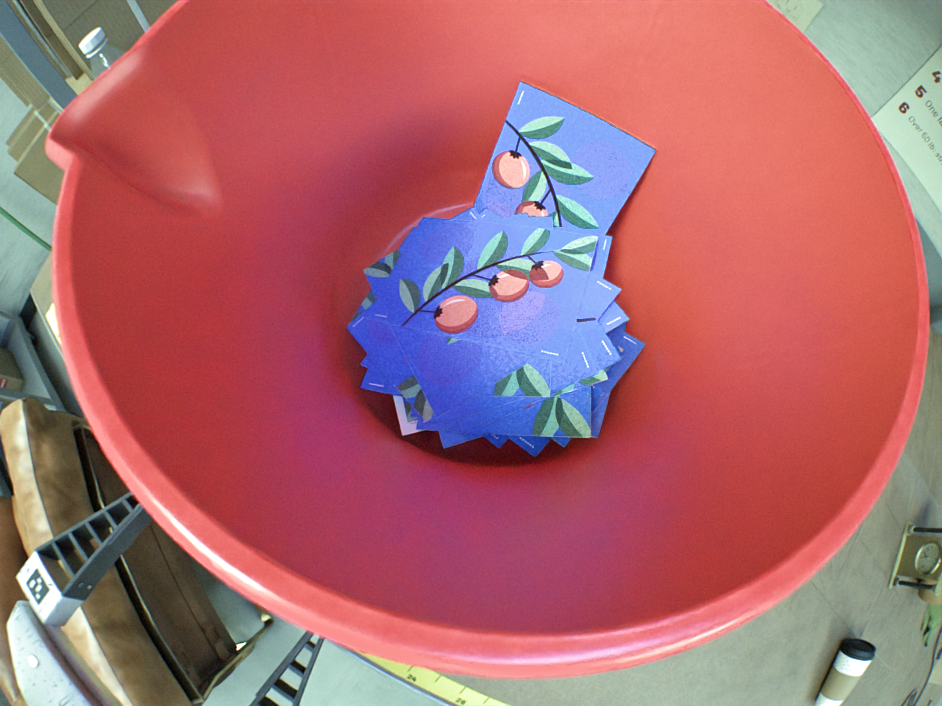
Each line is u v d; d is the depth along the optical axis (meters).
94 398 0.051
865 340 0.087
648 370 0.259
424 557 0.074
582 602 0.059
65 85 0.251
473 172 0.336
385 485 0.124
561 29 0.191
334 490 0.095
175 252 0.112
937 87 0.149
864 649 0.214
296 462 0.099
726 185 0.189
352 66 0.191
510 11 0.185
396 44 0.194
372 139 0.253
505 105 0.262
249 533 0.053
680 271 0.248
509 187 0.296
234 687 0.925
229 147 0.147
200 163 0.133
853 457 0.064
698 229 0.223
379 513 0.094
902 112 0.231
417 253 0.310
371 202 0.307
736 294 0.186
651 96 0.202
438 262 0.300
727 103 0.161
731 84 0.152
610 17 0.171
